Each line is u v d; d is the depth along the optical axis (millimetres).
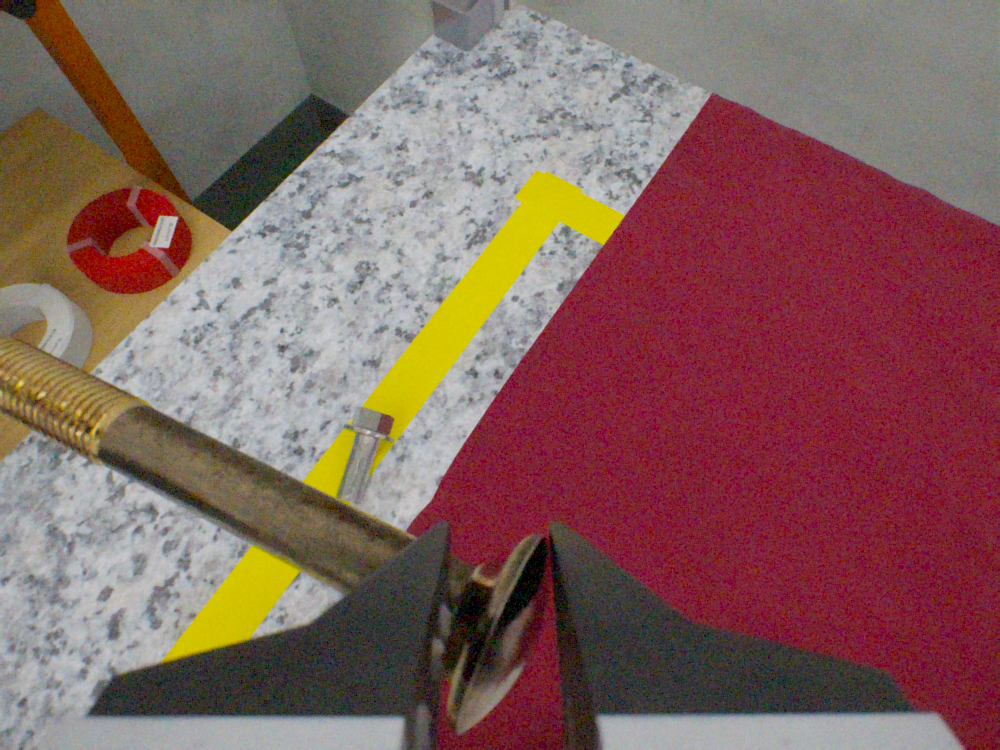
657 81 526
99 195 913
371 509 376
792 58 812
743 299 441
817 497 386
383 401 404
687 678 75
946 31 690
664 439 398
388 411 401
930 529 380
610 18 919
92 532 366
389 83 516
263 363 412
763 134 504
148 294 849
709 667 77
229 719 67
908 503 386
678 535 374
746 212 472
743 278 448
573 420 402
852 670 76
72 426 149
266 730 66
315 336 421
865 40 745
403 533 135
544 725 332
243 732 66
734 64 864
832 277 451
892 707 71
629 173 485
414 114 503
